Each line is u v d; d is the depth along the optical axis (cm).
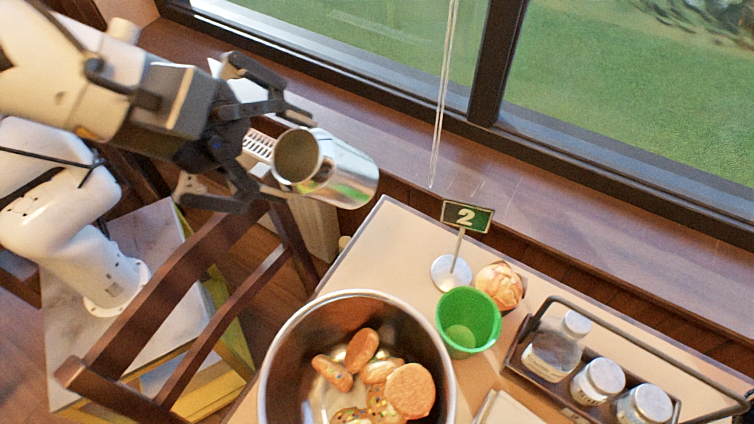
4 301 149.7
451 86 119.9
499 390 61.5
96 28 141.0
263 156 112.9
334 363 59.2
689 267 86.3
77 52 28.7
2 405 129.6
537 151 99.4
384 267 73.6
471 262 73.6
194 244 65.3
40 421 126.7
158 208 103.8
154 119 27.3
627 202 95.7
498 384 62.0
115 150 115.6
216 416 125.8
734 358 86.4
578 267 89.1
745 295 82.5
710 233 89.7
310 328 62.1
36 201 67.9
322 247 133.0
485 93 96.4
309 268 94.3
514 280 62.6
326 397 61.6
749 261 86.6
